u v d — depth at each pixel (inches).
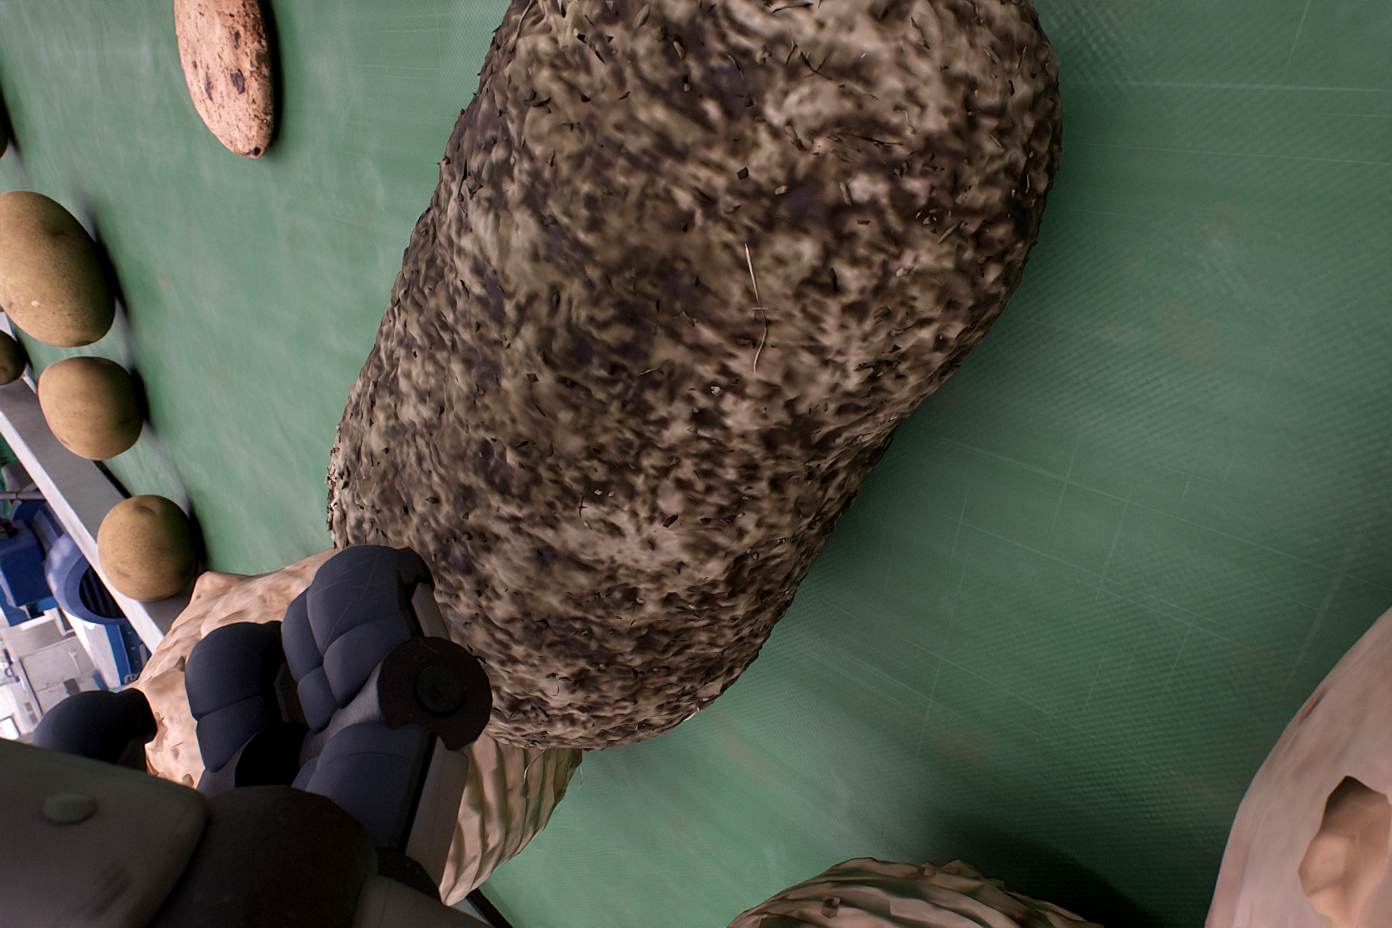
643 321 3.49
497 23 8.06
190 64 12.45
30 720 315.46
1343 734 2.45
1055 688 5.95
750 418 3.68
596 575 4.25
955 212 3.28
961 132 3.14
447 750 2.74
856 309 3.38
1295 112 4.05
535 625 4.46
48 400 22.67
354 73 10.25
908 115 3.04
